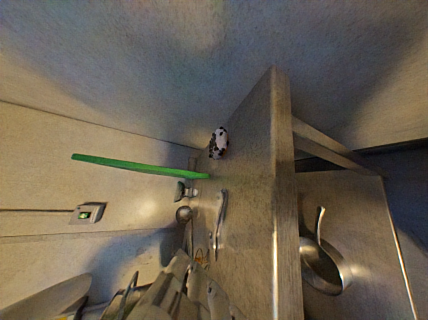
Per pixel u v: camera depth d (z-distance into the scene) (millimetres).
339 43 164
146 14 158
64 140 497
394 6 128
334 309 435
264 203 101
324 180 543
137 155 610
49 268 421
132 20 166
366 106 267
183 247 535
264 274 87
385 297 343
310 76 215
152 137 652
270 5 138
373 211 393
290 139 118
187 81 257
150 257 559
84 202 491
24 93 375
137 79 268
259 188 111
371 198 402
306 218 586
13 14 175
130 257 526
